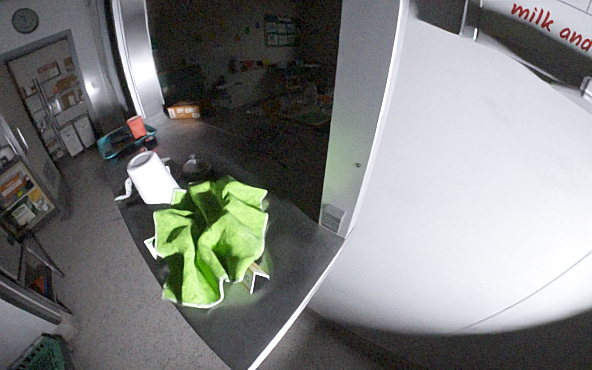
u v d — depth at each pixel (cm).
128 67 67.4
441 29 13.1
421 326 44.4
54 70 139.3
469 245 24.2
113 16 44.4
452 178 21.4
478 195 20.1
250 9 247.7
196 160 44.5
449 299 32.5
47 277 67.2
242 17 246.9
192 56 215.5
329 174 28.4
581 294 10.9
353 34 15.5
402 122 21.9
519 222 17.3
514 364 27.2
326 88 398.7
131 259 114.2
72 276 88.6
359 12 13.8
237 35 260.6
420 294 37.2
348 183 27.2
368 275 44.8
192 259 26.2
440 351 46.8
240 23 251.2
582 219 9.9
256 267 27.9
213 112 85.4
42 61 118.5
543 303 17.2
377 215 32.8
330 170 27.8
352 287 53.0
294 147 59.2
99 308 79.7
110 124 200.1
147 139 61.0
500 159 16.2
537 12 5.4
